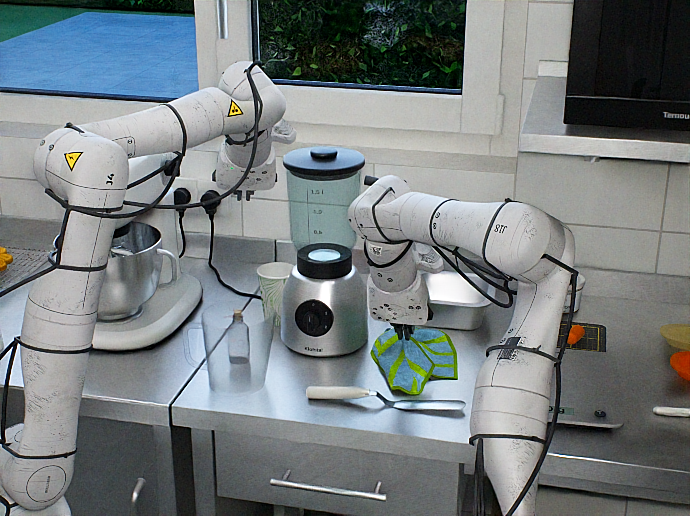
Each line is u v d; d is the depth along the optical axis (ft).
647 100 5.377
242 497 6.104
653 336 6.691
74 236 4.317
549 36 6.731
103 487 6.461
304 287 6.286
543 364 4.134
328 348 6.339
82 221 4.306
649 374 6.229
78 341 4.476
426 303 5.748
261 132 5.247
